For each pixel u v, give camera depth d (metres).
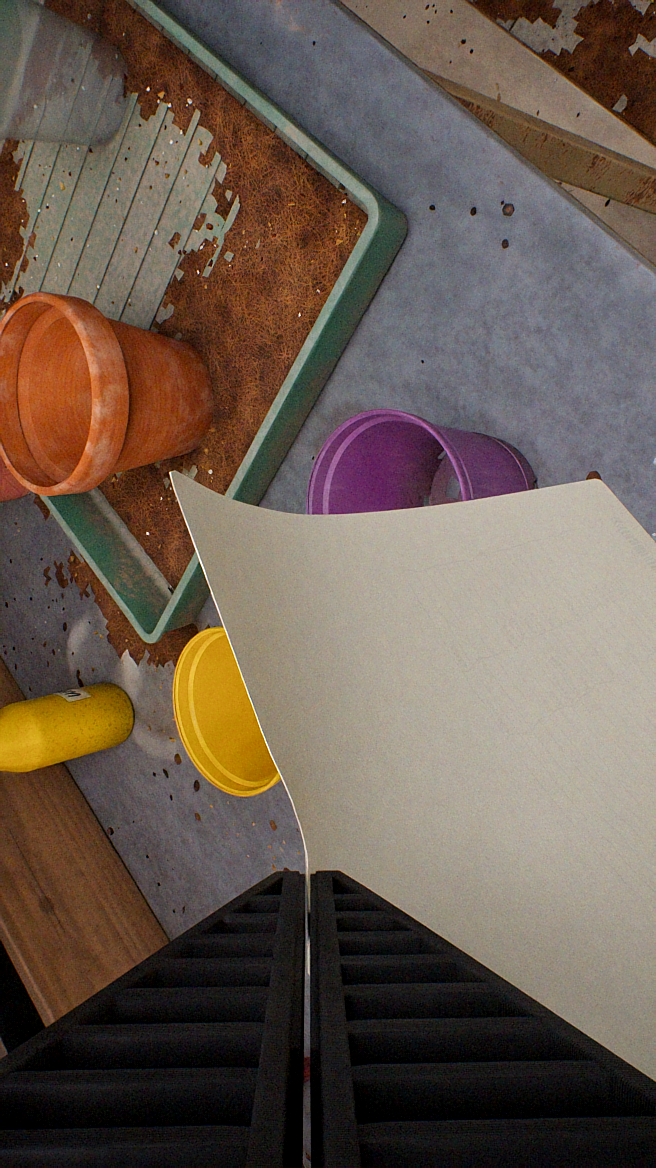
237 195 0.768
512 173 0.617
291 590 0.231
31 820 0.978
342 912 0.150
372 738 0.232
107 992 0.113
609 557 0.388
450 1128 0.079
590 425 0.604
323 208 0.711
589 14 1.449
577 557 0.371
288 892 0.164
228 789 0.709
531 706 0.290
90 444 0.711
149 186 0.834
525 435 0.634
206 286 0.803
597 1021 0.211
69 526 0.901
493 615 0.307
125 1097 0.088
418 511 0.314
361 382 0.718
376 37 0.677
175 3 0.795
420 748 0.244
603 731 0.304
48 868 0.950
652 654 0.355
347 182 0.640
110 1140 0.077
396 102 0.667
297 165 0.722
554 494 0.395
